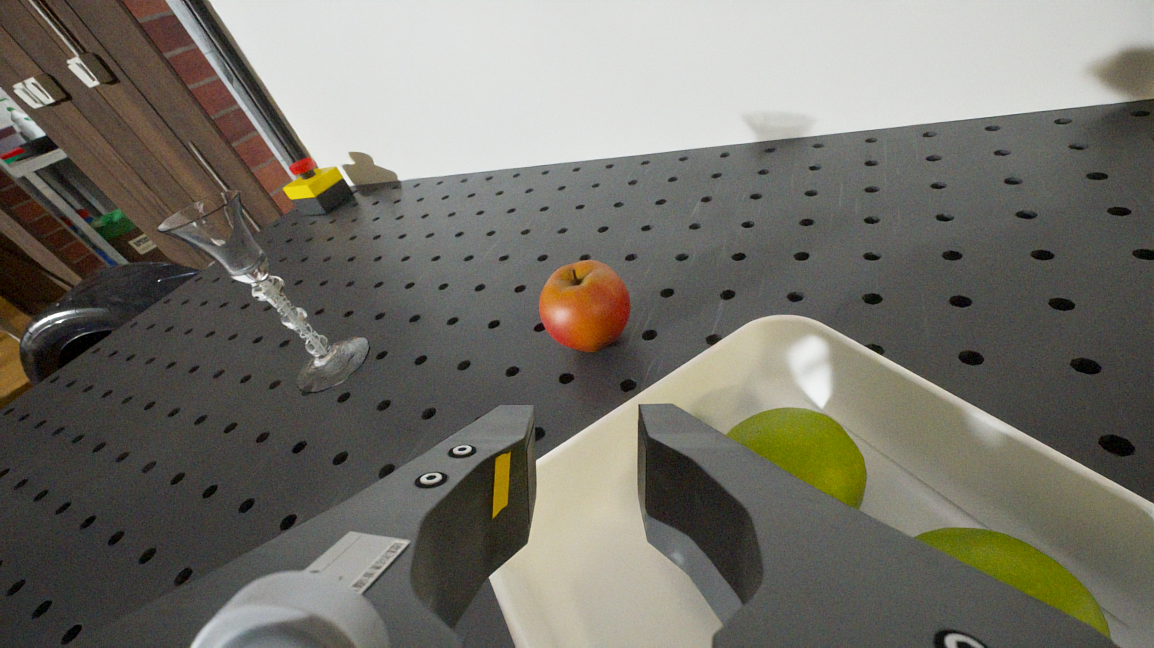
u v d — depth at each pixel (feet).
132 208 5.849
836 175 1.566
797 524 0.237
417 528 0.236
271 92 2.689
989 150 1.439
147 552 1.160
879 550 0.217
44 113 5.115
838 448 0.672
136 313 4.167
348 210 2.640
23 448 1.678
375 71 2.339
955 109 1.595
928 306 1.066
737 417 0.929
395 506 0.255
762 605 0.186
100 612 1.058
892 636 0.171
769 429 0.705
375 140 2.645
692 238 1.520
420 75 2.261
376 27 2.176
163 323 2.167
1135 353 0.862
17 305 10.869
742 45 1.696
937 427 0.700
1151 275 0.971
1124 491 0.528
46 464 1.562
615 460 0.840
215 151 4.501
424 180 2.670
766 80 1.743
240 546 1.089
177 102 4.223
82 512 1.331
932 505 0.733
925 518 0.728
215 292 2.275
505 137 2.320
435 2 1.998
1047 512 0.610
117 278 4.380
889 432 0.788
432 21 2.059
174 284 4.466
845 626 0.175
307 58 2.437
